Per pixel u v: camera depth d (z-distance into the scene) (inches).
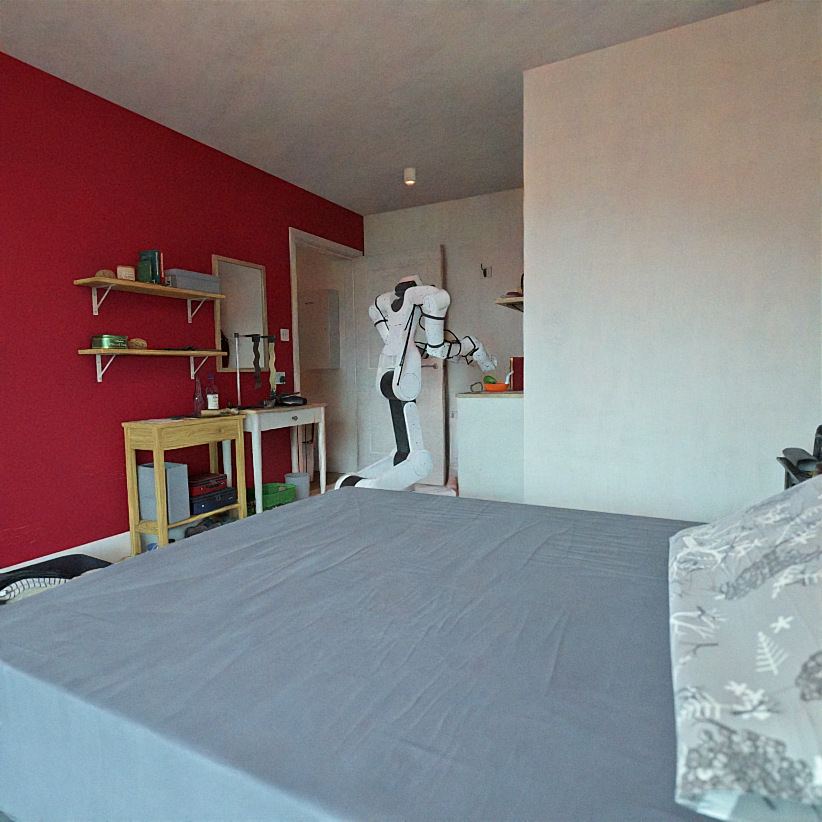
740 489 88.83
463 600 42.25
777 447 85.96
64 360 101.70
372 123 120.34
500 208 168.45
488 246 171.23
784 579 30.89
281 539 58.49
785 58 81.67
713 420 89.92
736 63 84.63
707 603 34.25
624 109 92.67
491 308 172.34
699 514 92.00
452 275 177.82
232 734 26.98
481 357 117.49
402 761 24.96
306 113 115.14
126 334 112.73
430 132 125.42
